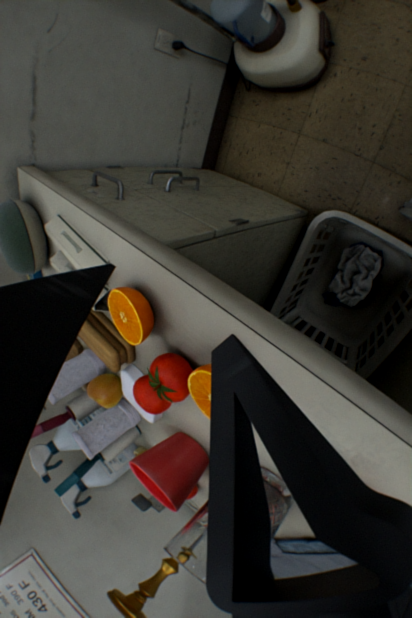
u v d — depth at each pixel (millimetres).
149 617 341
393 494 158
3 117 378
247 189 818
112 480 550
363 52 495
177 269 245
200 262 436
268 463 259
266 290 963
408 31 367
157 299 270
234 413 64
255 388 62
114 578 402
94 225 301
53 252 458
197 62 638
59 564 388
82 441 394
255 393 61
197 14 435
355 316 928
